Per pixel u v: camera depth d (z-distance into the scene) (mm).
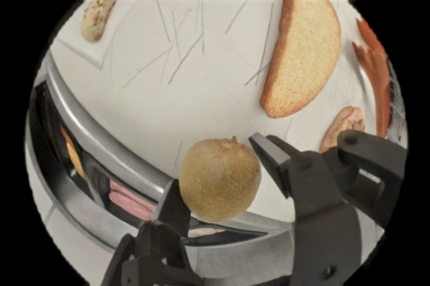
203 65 55
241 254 237
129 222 239
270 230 176
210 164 50
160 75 57
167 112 70
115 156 79
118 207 243
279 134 77
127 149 93
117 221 247
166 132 78
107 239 168
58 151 92
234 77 58
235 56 52
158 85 61
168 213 52
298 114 68
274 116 57
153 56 51
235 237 231
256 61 53
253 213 158
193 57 53
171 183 72
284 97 51
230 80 59
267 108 55
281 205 138
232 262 231
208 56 52
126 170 83
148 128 76
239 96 64
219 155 52
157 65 54
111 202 230
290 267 145
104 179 142
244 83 60
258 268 168
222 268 230
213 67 56
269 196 121
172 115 71
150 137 81
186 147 85
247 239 207
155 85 60
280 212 154
